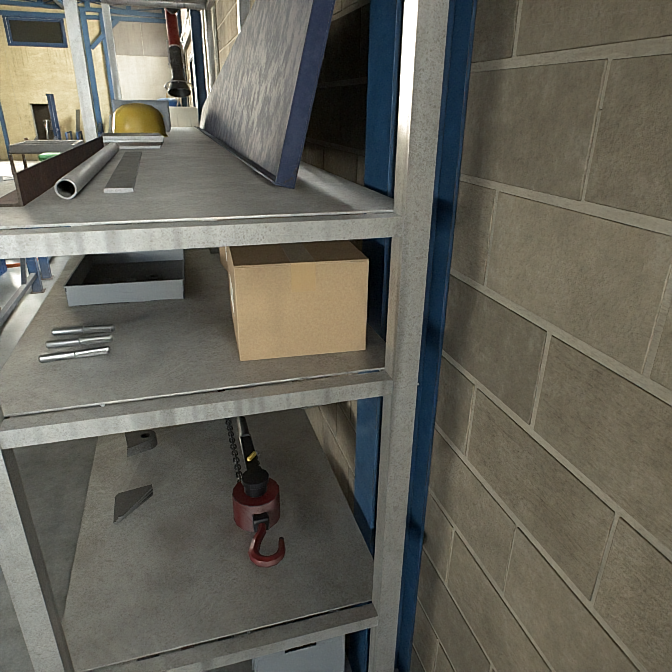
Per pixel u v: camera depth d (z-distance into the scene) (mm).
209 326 1126
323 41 956
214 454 1678
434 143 777
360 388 913
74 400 839
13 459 818
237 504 1358
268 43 1503
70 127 17443
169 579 1234
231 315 1186
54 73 16761
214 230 741
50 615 917
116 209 820
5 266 5908
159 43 17244
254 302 935
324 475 1589
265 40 1557
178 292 1273
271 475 1586
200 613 1153
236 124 1922
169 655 1068
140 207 838
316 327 982
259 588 1214
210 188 1038
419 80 736
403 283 852
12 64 16373
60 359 963
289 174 1029
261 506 1345
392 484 1013
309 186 1081
